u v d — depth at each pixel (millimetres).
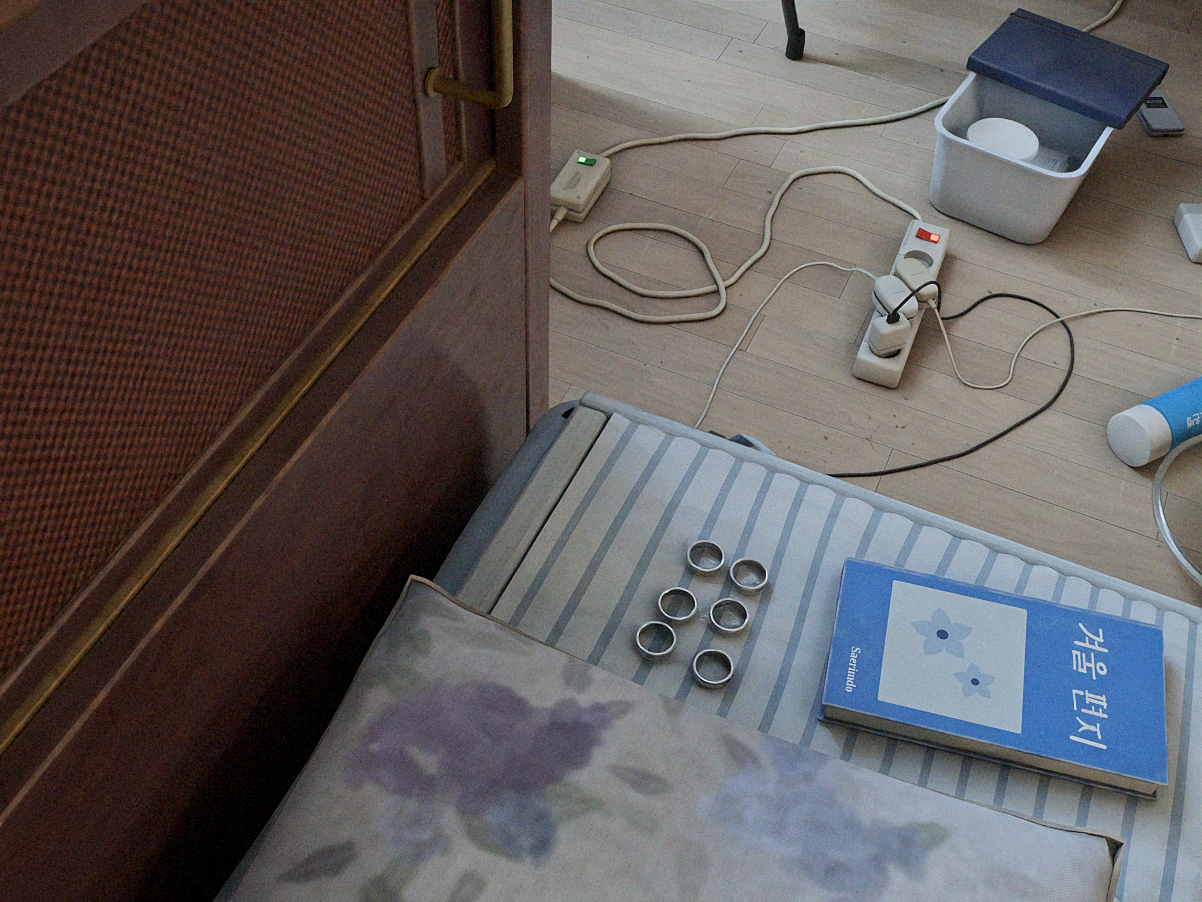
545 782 558
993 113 1973
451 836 538
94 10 404
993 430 1582
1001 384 1629
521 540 769
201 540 596
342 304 673
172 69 491
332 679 769
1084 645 715
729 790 565
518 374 893
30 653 529
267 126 562
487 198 765
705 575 758
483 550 765
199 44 501
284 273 617
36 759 522
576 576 756
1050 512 1502
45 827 535
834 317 1703
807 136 1961
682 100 2009
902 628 718
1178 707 714
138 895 633
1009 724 681
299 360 651
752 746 591
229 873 725
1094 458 1559
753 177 1890
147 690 574
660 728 591
